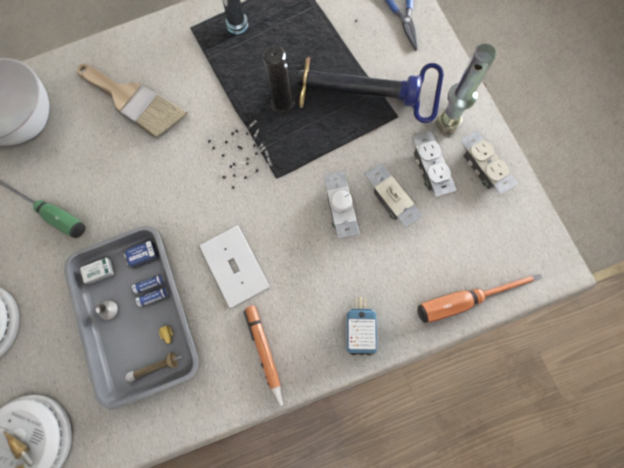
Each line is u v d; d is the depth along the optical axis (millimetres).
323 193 729
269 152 748
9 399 678
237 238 714
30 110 791
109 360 679
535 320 1535
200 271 709
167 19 831
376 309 679
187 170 753
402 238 703
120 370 675
